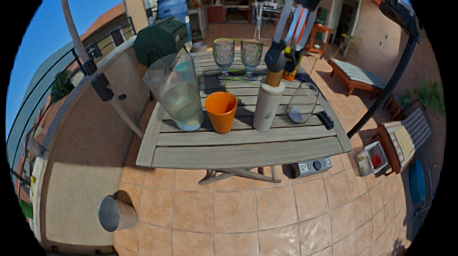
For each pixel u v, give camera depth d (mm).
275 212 775
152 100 1566
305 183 877
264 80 261
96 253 294
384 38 914
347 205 674
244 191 893
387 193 547
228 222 758
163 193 886
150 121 397
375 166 757
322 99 431
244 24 4216
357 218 561
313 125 367
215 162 309
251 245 641
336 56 2603
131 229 665
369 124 1157
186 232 709
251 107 414
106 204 619
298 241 605
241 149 327
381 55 1224
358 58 2056
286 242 619
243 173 587
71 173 414
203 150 329
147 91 1549
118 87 990
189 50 1965
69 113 437
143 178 955
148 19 1270
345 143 309
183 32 1231
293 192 848
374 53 1431
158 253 576
